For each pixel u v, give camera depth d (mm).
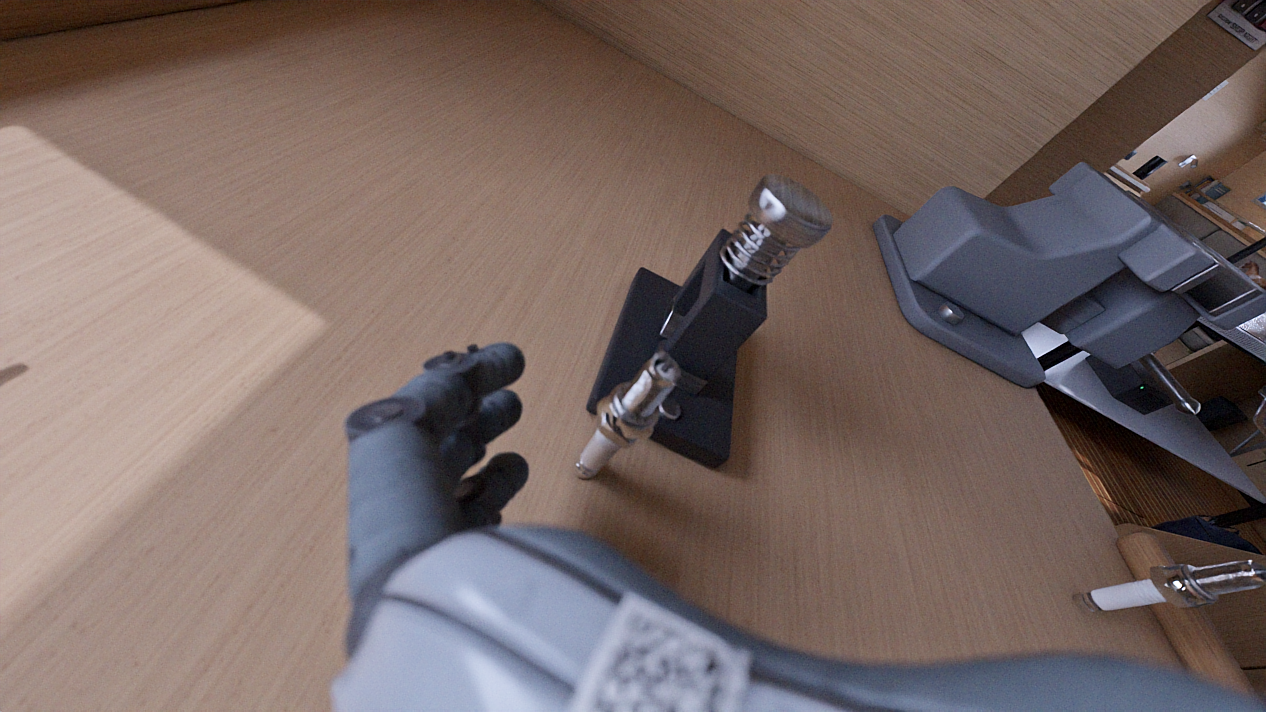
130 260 142
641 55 473
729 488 180
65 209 144
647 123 379
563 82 362
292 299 156
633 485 164
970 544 217
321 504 123
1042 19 387
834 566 177
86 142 161
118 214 150
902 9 403
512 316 190
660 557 151
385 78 263
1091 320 363
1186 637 224
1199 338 3115
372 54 274
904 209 519
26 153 150
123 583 99
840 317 304
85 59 184
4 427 107
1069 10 379
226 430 124
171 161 171
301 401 137
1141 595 201
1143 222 295
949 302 340
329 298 162
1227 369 3115
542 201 250
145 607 98
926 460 244
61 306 127
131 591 99
